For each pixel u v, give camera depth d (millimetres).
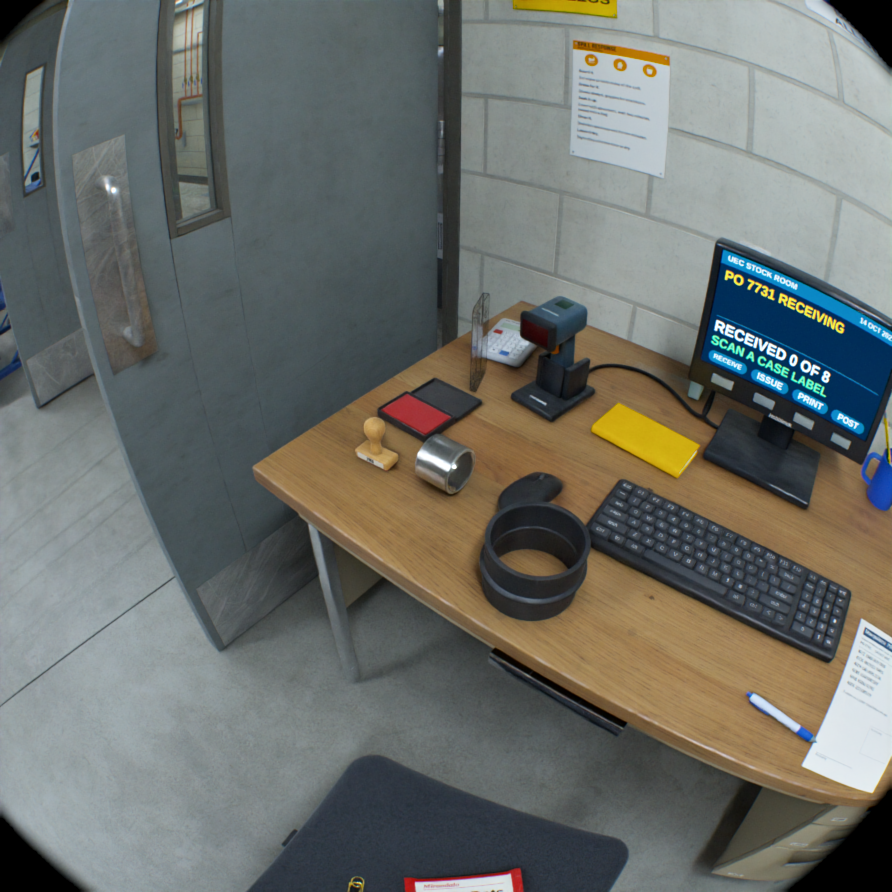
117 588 1547
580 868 585
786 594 648
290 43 853
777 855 544
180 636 1439
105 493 1878
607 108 992
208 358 1058
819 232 822
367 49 993
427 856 620
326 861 605
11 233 1801
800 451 895
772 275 740
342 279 1256
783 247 897
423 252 1431
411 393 1026
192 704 1269
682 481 868
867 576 669
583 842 627
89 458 2030
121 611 1480
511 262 1365
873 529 746
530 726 1262
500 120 1170
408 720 1283
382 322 1422
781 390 816
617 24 856
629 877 870
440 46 1845
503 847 631
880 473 770
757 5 605
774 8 578
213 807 1031
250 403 1192
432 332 1600
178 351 995
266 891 542
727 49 736
